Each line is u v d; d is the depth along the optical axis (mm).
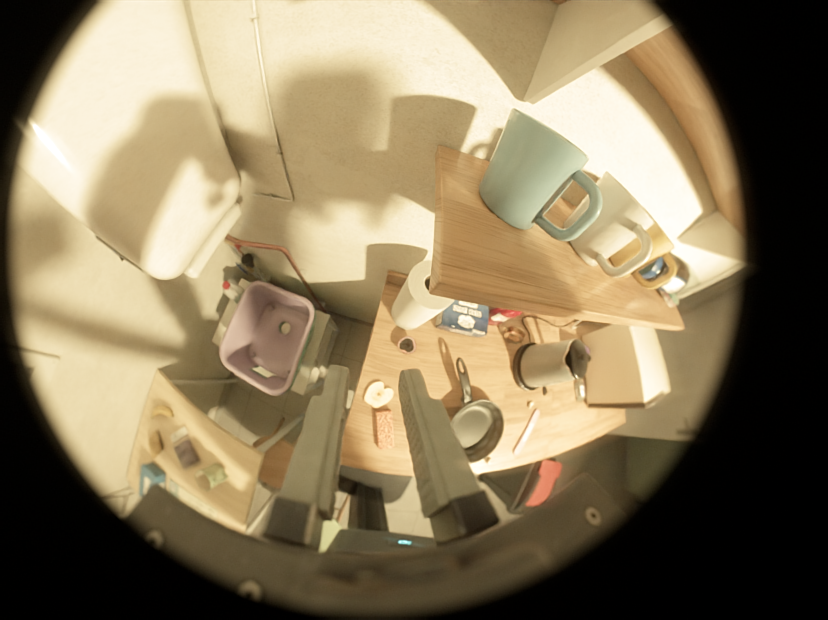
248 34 115
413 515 411
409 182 304
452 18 90
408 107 201
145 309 358
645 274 94
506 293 104
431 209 339
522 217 127
